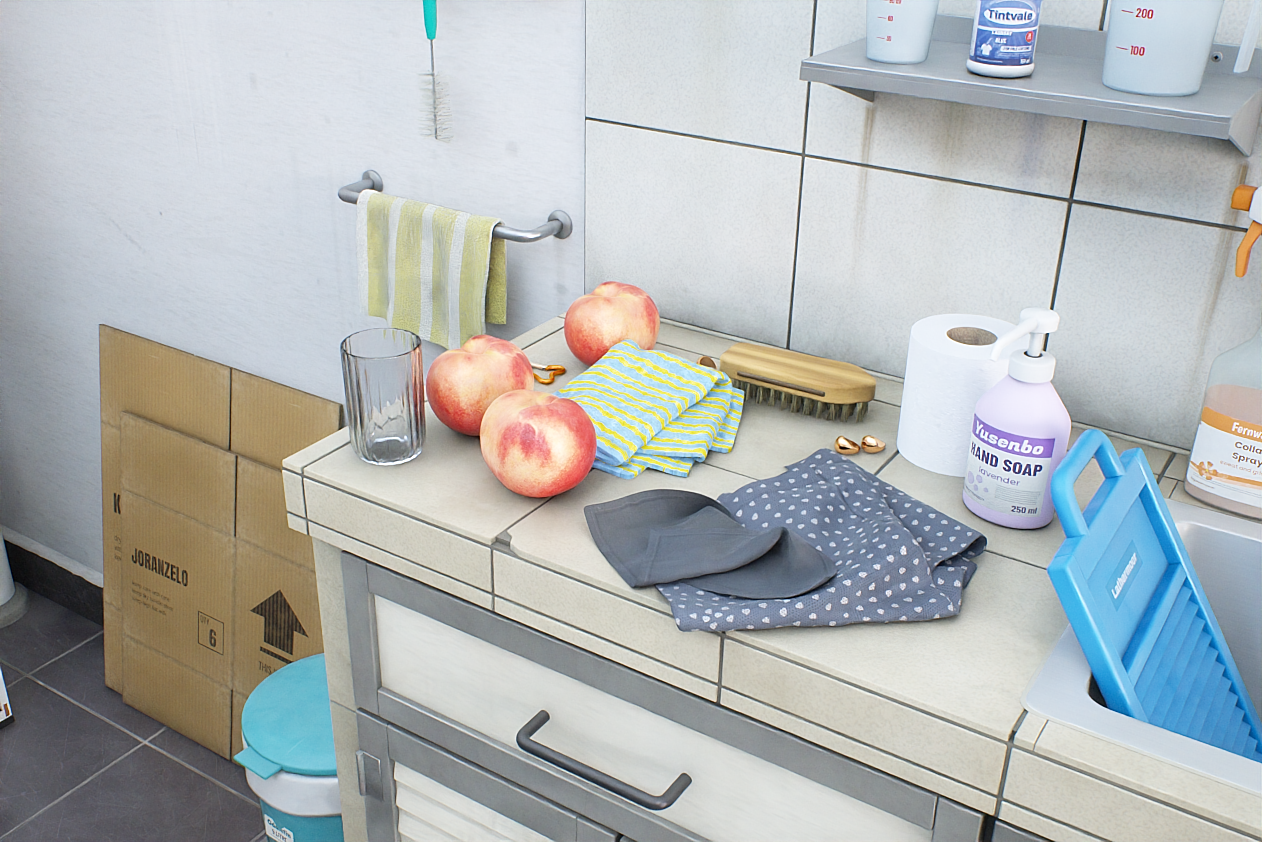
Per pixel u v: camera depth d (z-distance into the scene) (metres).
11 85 1.871
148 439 1.937
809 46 1.171
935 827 0.849
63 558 2.305
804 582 0.908
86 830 1.861
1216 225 1.040
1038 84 0.949
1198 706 0.933
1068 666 0.845
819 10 1.153
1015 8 0.941
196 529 1.919
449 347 1.466
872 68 0.993
